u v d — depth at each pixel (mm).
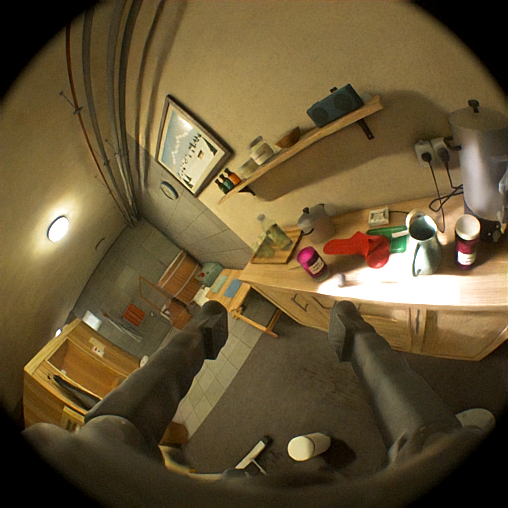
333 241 756
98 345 2026
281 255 991
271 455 754
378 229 591
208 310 121
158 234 4104
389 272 458
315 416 862
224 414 1331
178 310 3445
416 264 342
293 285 769
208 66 457
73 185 968
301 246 921
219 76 495
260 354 1674
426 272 330
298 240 953
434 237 269
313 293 669
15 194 312
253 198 1147
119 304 3439
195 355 79
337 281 560
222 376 1780
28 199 468
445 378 416
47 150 433
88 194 1321
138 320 3608
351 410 738
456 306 229
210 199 1457
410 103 258
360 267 562
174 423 1378
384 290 438
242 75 464
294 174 808
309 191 847
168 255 4234
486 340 190
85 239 1888
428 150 307
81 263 2173
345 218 794
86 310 2898
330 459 522
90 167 1056
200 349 86
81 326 2014
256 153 638
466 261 224
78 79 263
